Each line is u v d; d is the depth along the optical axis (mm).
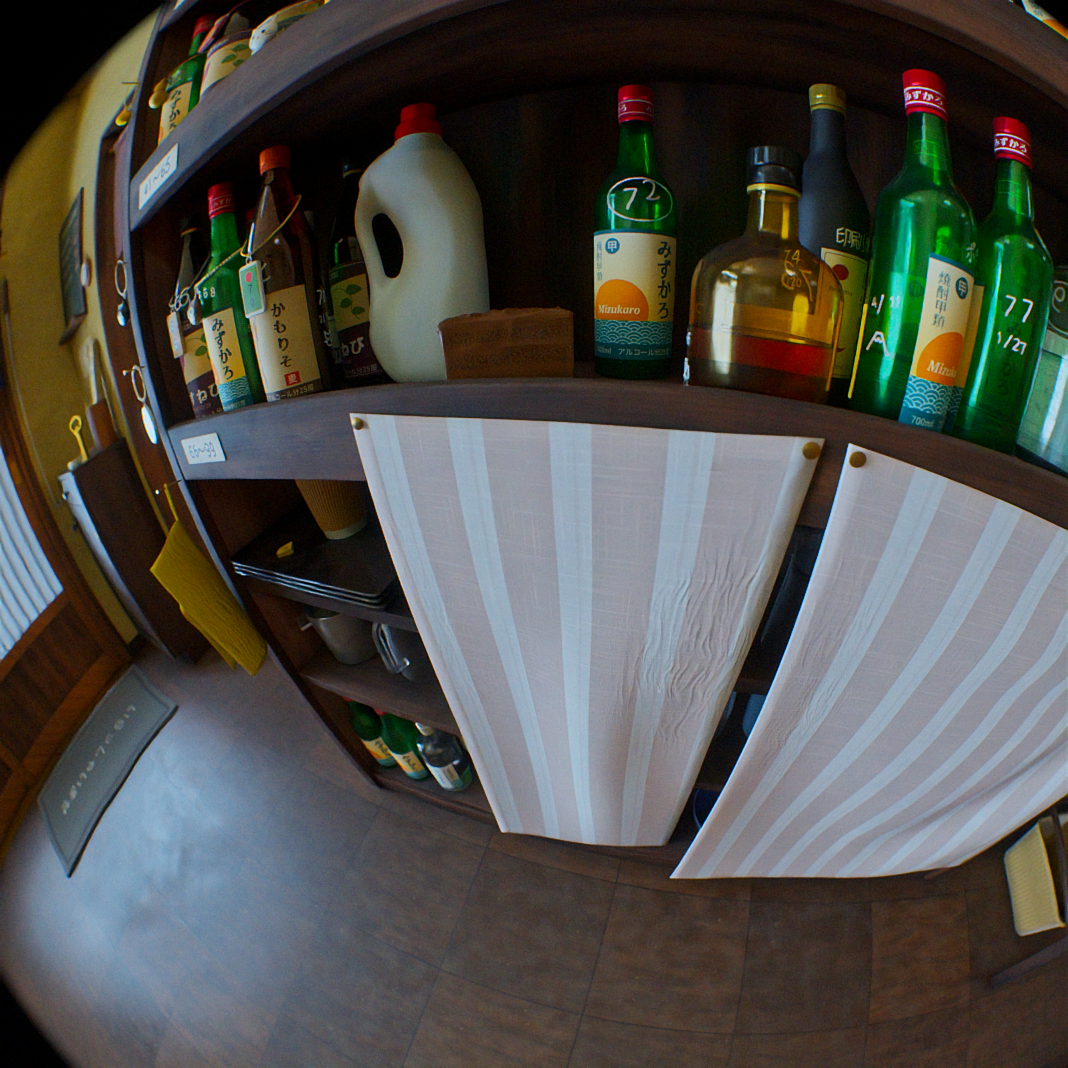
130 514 836
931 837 506
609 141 286
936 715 324
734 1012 515
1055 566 204
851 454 213
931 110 94
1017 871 552
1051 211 158
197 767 847
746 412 221
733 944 636
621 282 303
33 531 597
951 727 328
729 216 316
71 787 583
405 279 307
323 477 323
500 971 597
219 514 456
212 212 201
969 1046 270
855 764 406
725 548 274
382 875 735
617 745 430
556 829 718
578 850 824
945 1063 264
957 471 200
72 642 821
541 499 284
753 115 235
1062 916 395
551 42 158
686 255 353
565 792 584
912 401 209
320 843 767
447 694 479
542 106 264
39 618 644
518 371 306
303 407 282
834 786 449
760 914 682
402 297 313
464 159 313
